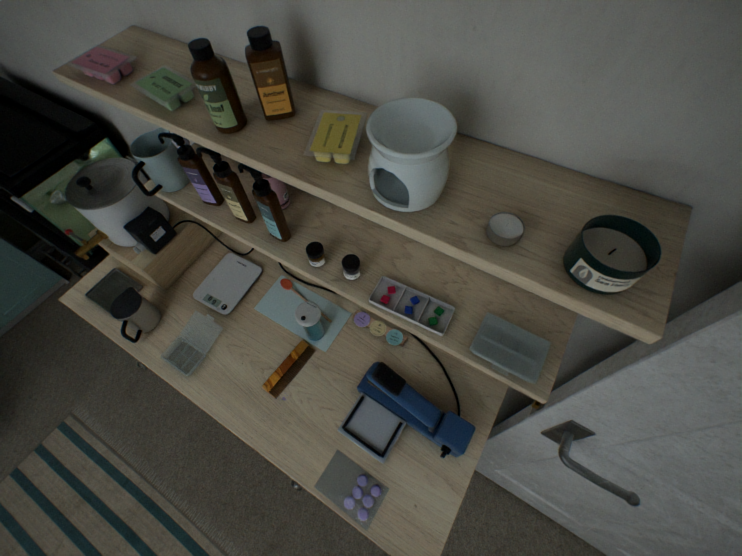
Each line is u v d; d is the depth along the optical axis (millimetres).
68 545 1503
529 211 432
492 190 453
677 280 505
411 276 718
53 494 1600
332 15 484
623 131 401
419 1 413
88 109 1231
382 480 869
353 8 461
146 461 1642
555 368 609
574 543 1402
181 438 1682
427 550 796
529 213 431
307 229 796
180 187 878
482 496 1493
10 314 1971
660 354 412
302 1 493
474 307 676
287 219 814
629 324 355
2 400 1833
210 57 463
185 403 1764
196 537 1483
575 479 913
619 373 480
